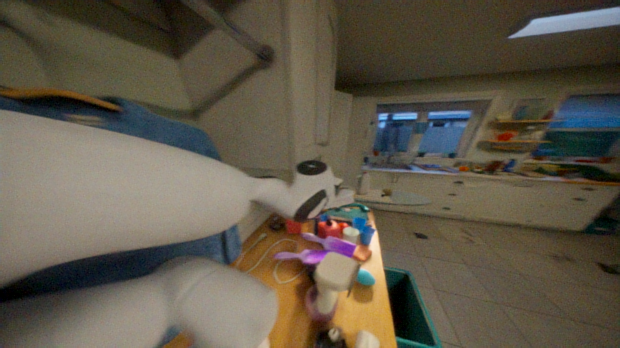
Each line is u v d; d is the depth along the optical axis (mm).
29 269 77
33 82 253
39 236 70
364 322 477
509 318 1136
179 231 118
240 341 207
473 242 1899
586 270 1514
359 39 1237
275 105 415
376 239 837
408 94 2319
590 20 952
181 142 402
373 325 469
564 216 1957
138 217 93
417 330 695
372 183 2454
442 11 949
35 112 206
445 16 991
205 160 142
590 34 1192
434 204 2331
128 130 286
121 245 98
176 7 380
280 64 371
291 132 437
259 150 488
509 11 953
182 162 118
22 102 218
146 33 372
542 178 1871
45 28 256
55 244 75
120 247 99
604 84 1785
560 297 1274
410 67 1801
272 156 485
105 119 294
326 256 440
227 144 512
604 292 1310
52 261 81
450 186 2160
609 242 1883
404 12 955
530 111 2046
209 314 225
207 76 432
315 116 637
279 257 679
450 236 2008
